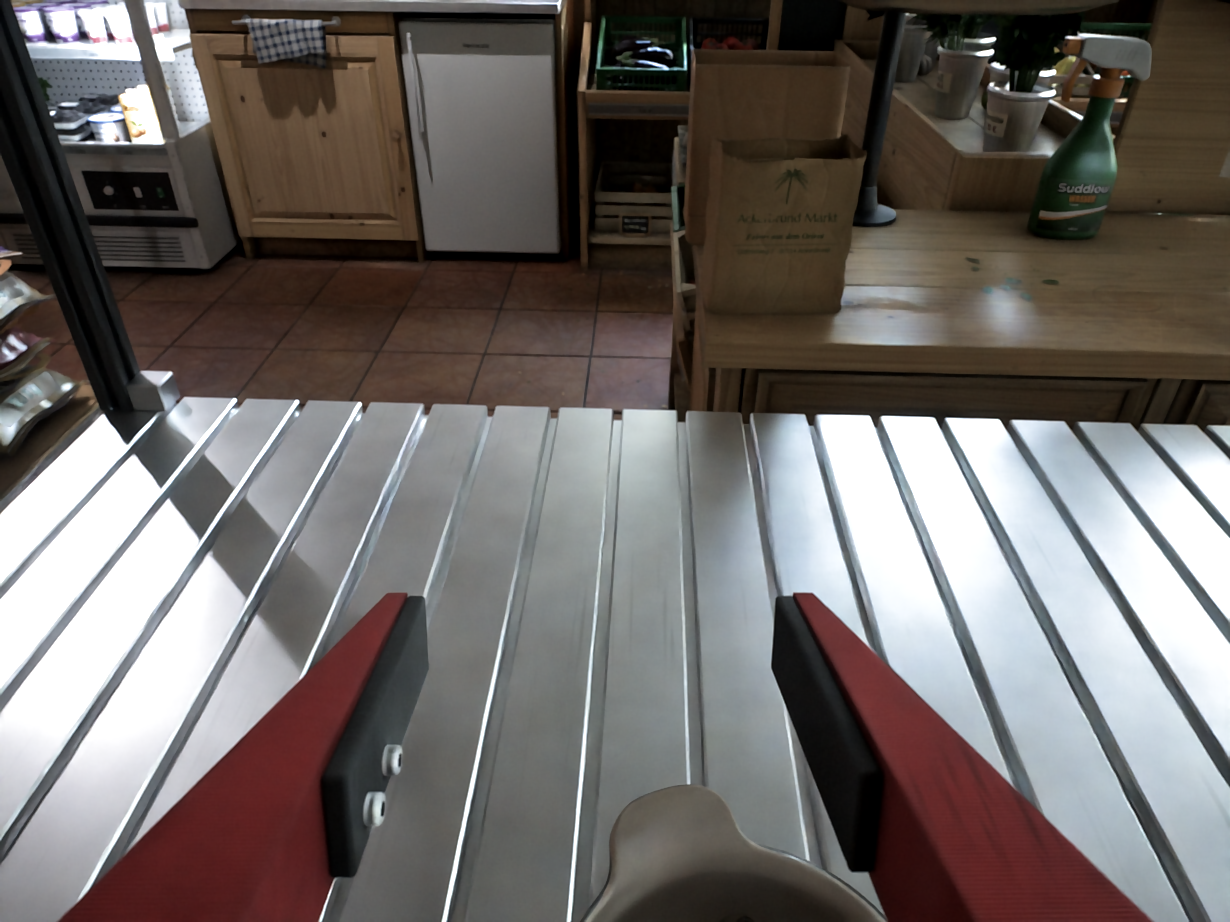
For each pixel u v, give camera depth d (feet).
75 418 6.788
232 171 10.122
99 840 1.384
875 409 2.874
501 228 10.522
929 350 2.662
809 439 2.384
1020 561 1.970
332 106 9.664
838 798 0.235
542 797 1.455
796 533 2.044
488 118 9.792
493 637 1.758
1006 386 2.827
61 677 1.662
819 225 2.672
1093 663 1.713
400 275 10.427
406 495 2.155
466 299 9.860
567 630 1.776
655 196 10.328
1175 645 1.755
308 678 0.253
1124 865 1.363
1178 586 1.902
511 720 1.586
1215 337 2.718
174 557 1.954
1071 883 0.177
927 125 4.073
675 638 1.760
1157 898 1.320
